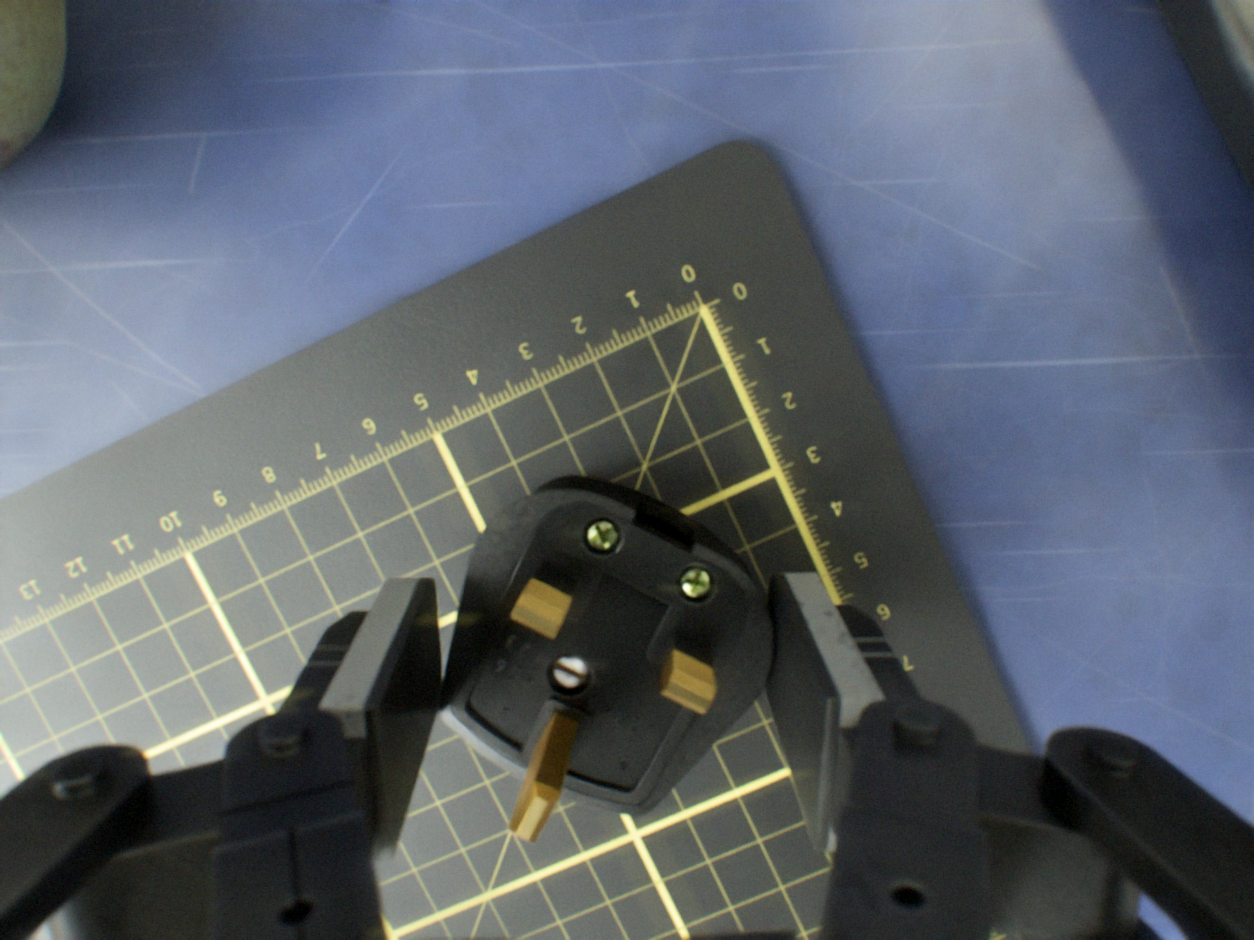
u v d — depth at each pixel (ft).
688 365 0.483
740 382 0.483
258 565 0.507
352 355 0.490
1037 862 0.292
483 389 0.489
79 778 0.276
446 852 0.525
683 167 0.470
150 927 0.285
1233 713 0.505
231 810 0.269
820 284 0.475
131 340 0.503
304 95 0.482
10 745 0.528
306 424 0.496
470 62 0.476
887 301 0.484
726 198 0.471
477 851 0.524
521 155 0.482
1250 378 0.481
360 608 0.508
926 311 0.483
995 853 0.296
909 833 0.239
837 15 0.466
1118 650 0.503
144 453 0.502
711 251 0.475
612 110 0.477
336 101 0.482
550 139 0.480
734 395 0.484
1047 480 0.492
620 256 0.477
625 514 0.429
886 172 0.475
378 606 0.405
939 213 0.477
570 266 0.479
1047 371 0.485
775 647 0.438
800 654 0.382
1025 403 0.487
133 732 0.523
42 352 0.506
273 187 0.489
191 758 0.524
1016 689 0.508
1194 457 0.487
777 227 0.472
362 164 0.485
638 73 0.474
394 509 0.500
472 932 0.531
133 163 0.490
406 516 0.500
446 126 0.481
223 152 0.488
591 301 0.481
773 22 0.468
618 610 0.438
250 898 0.216
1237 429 0.485
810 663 0.364
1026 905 0.298
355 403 0.493
